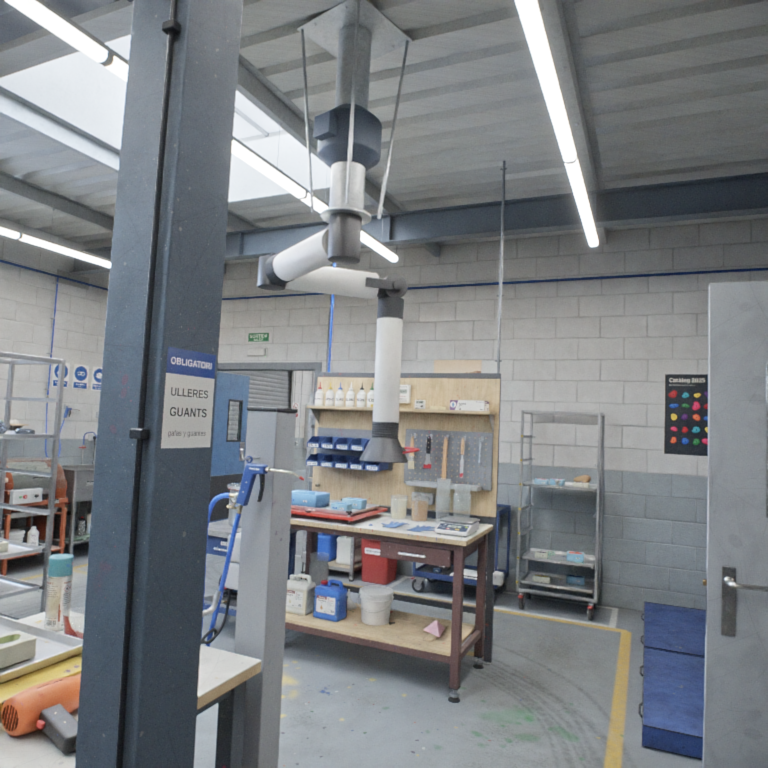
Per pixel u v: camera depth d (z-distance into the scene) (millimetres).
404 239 4819
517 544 5023
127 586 666
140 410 680
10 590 3049
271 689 1601
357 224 2699
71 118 3800
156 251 697
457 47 2882
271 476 1604
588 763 2680
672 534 5009
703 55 2841
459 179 4444
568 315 5513
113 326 722
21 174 4771
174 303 702
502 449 5662
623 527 5170
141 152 728
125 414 702
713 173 4124
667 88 3134
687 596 4922
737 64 2922
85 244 6605
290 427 1675
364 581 5644
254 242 5510
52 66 3667
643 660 3659
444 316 6014
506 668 3733
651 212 4117
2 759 1026
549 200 4417
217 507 7404
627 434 5220
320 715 3029
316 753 2675
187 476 726
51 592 1647
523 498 5544
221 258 779
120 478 697
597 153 3911
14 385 5906
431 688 3402
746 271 4897
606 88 3182
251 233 5533
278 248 5392
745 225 4972
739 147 3777
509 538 5497
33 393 6095
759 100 3195
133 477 688
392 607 4892
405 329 6178
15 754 1043
